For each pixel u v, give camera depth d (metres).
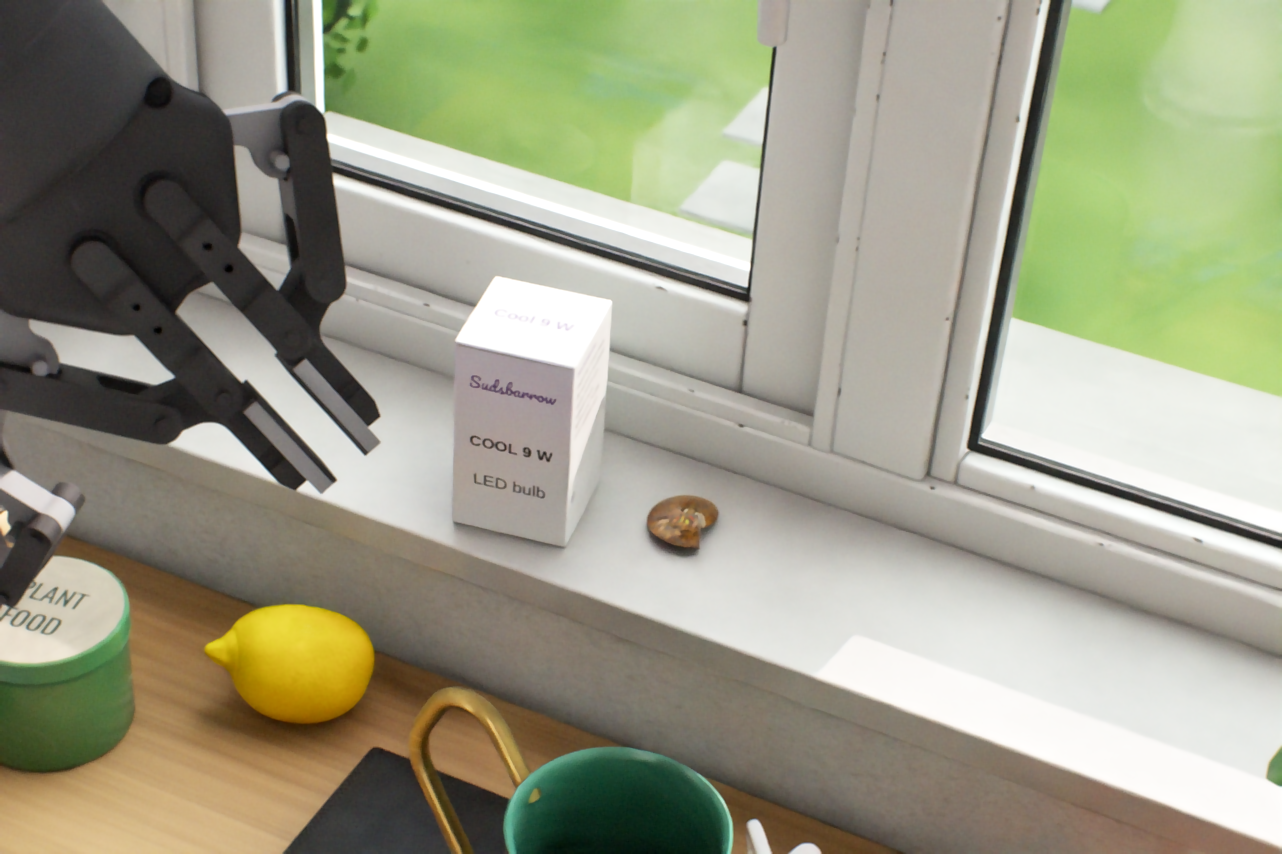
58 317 0.681
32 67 0.635
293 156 0.688
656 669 1.245
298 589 1.336
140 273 0.684
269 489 1.256
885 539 1.244
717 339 1.260
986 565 1.232
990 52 1.083
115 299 0.678
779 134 1.174
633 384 1.282
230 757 1.240
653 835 1.115
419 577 1.287
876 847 1.217
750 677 1.176
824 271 1.206
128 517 1.367
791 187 1.188
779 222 1.202
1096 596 1.218
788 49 1.146
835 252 1.179
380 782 1.209
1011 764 1.131
